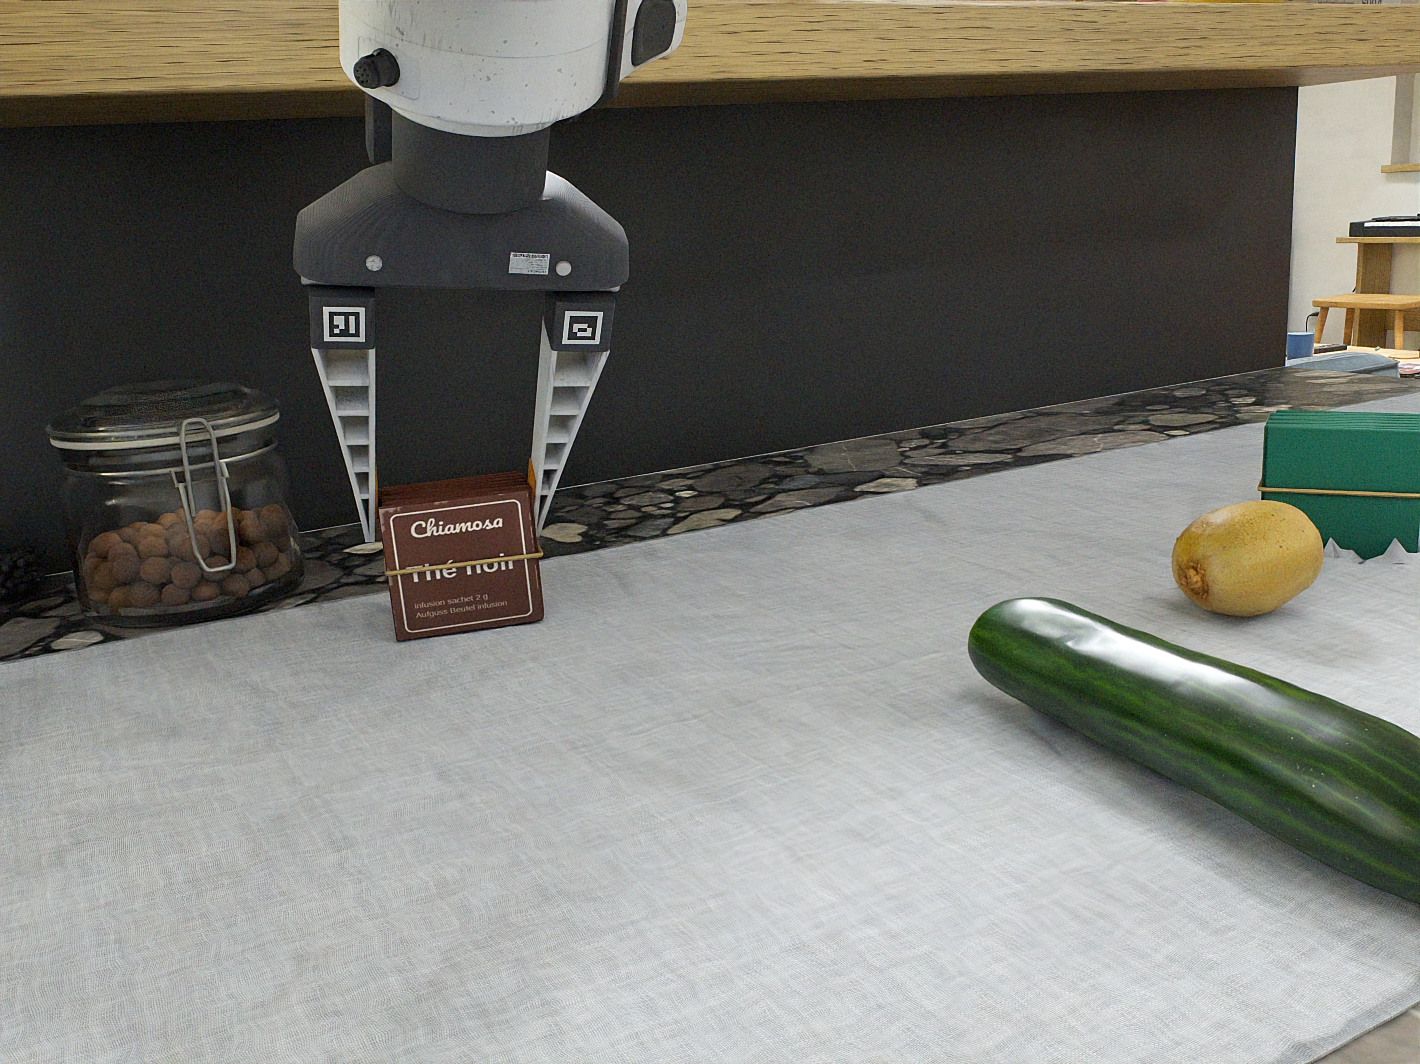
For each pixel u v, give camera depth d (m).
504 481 0.571
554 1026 0.288
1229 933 0.306
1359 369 3.074
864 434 0.940
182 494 0.579
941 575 0.597
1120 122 0.995
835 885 0.338
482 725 0.459
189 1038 0.292
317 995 0.305
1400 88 6.040
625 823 0.380
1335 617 0.509
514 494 0.548
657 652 0.520
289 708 0.487
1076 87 0.904
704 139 0.837
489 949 0.320
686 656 0.514
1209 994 0.284
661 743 0.432
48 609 0.641
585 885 0.347
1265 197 1.083
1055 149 0.971
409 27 0.395
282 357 0.741
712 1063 0.272
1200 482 0.738
